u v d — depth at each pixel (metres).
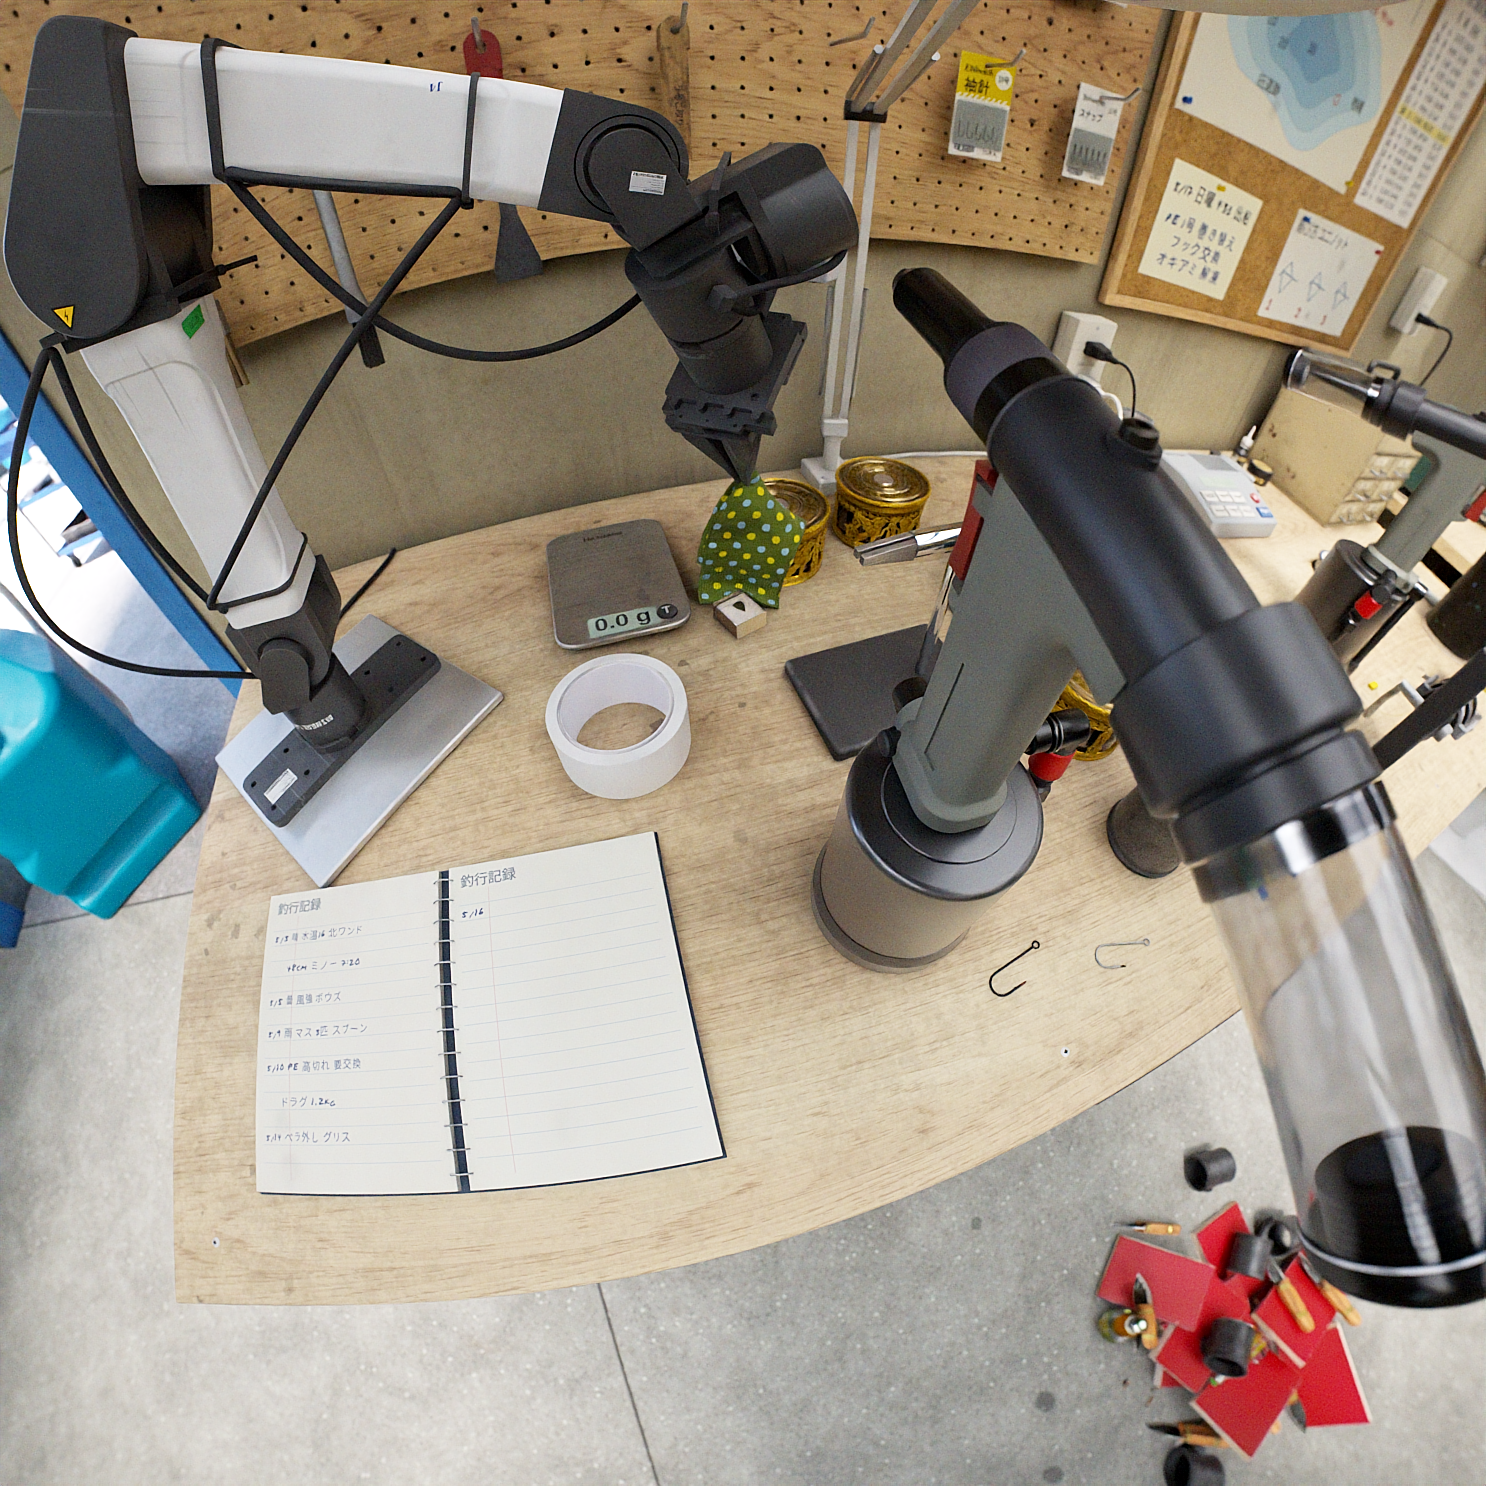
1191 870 0.106
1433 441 0.306
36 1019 0.847
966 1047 0.315
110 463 0.393
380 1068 0.297
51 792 0.826
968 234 0.466
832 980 0.343
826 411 0.588
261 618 0.312
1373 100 0.324
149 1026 0.891
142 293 0.152
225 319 0.325
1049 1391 0.563
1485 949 0.886
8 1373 0.417
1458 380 0.770
